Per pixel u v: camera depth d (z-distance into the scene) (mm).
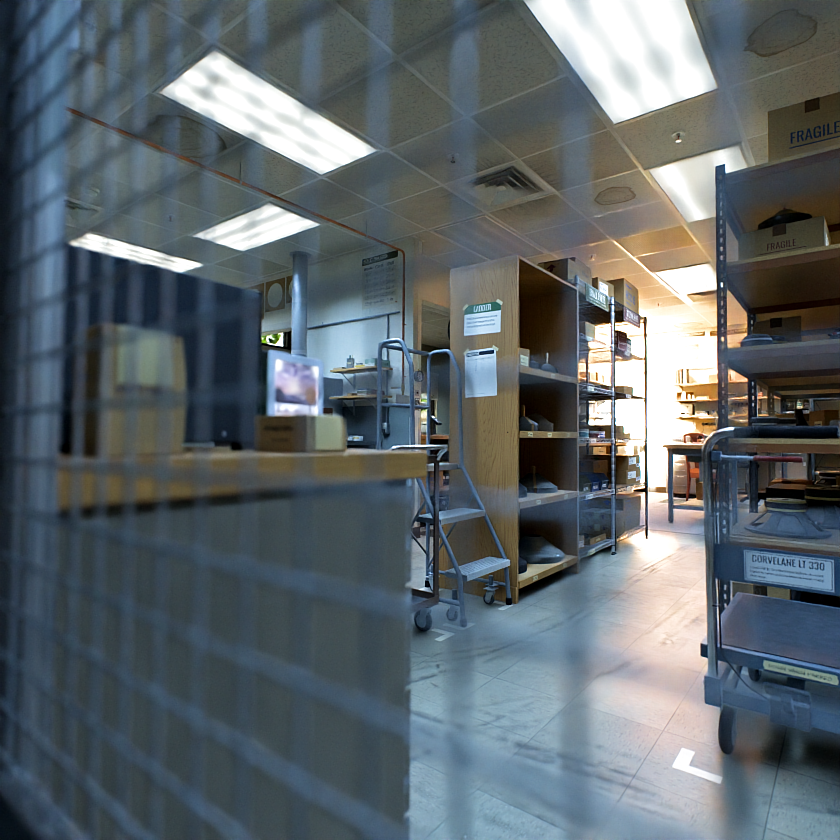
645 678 95
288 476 587
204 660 518
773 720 1473
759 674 2065
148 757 476
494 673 2137
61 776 423
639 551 4468
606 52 2592
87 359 486
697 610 2941
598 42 2527
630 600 3113
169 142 210
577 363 107
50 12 297
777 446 2163
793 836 1270
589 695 1960
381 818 708
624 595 3212
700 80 2789
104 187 4057
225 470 527
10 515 317
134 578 469
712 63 2654
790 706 83
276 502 586
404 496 129
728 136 92
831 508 2497
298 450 637
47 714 268
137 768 468
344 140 3379
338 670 653
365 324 5365
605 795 1411
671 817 1331
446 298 5833
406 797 755
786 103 2983
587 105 3017
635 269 5937
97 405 236
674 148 3455
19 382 307
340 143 3414
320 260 5722
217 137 3366
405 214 4511
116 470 223
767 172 2212
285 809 589
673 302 7356
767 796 1412
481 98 2961
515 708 1862
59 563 424
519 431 3079
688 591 3306
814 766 1543
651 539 5004
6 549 316
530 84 2841
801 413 3067
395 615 736
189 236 5047
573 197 108
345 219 4626
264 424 669
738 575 90
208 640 179
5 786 295
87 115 253
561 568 3495
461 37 126
